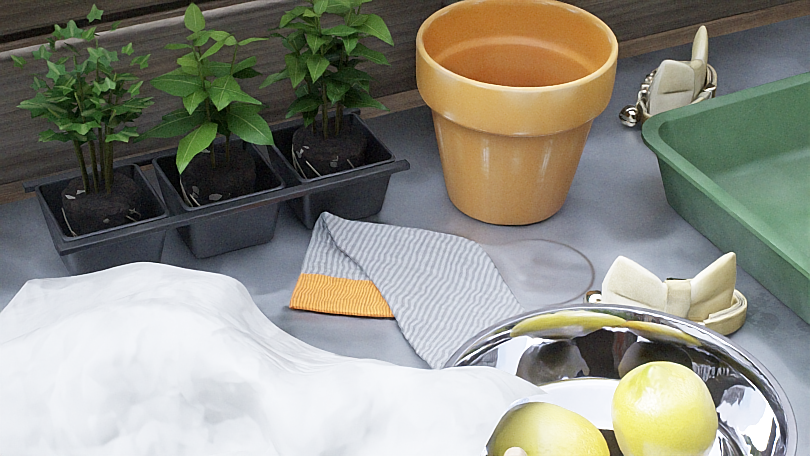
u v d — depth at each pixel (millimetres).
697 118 1271
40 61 1238
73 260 1153
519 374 1075
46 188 1194
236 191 1193
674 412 971
